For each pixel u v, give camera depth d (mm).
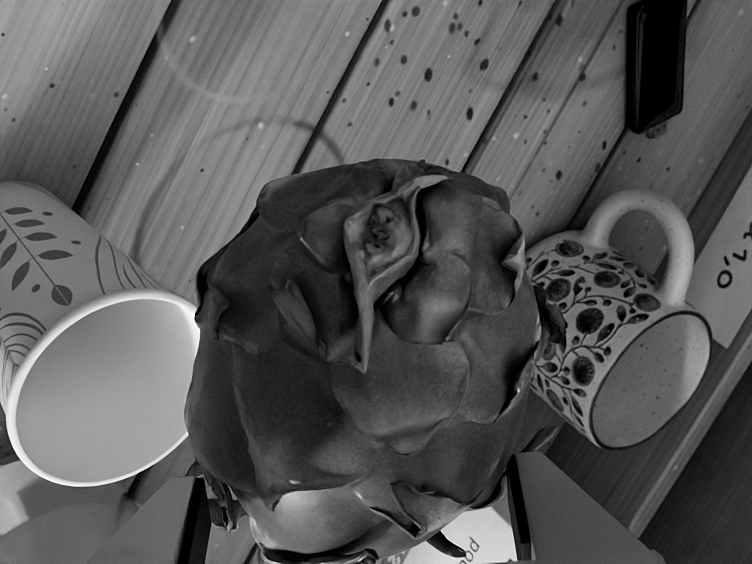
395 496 252
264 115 575
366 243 220
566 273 692
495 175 677
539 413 805
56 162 529
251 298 252
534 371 697
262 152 585
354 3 571
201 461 283
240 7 540
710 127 758
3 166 516
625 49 684
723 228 776
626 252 773
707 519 793
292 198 252
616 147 724
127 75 527
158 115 544
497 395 254
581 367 666
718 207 781
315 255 232
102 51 515
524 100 661
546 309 285
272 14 551
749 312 755
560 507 269
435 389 244
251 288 252
